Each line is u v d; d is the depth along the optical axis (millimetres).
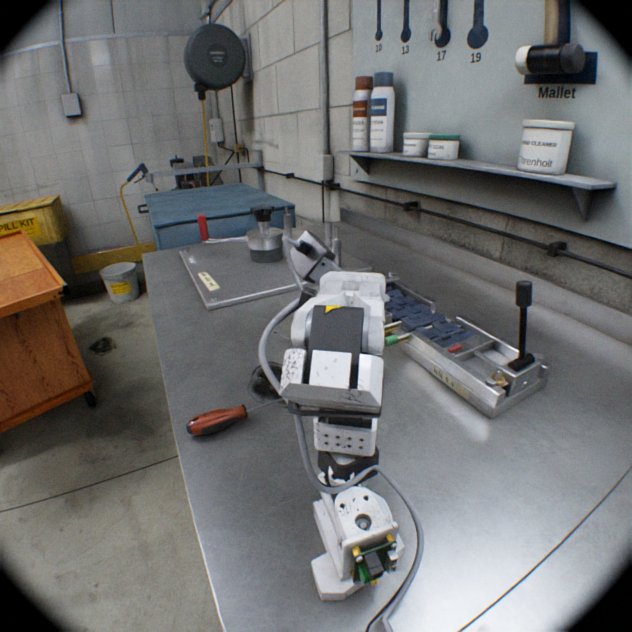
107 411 1745
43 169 2509
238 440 424
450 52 746
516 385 437
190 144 2953
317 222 1607
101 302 2909
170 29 2519
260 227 918
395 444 411
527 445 396
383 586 275
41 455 1477
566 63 492
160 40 2522
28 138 2373
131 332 2450
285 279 828
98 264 2970
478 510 330
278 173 1789
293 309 252
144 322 2574
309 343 187
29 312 1377
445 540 306
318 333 188
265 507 345
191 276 882
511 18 594
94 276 3010
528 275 721
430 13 758
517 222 739
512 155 687
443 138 748
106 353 2218
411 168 963
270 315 702
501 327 633
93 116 2532
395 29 871
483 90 703
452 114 793
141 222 3022
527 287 409
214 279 842
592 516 307
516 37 600
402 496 293
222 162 2944
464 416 445
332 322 189
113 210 2878
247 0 1721
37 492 1303
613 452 372
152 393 1869
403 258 969
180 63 2658
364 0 939
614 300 590
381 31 918
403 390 494
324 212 1524
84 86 2417
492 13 625
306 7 1251
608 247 579
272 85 1696
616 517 300
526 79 612
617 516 301
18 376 1405
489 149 732
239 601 267
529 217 689
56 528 1171
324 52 1201
